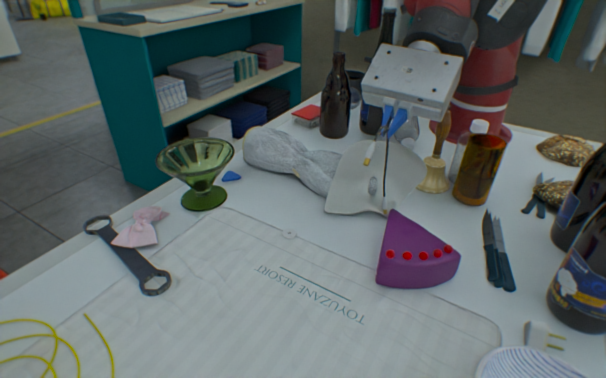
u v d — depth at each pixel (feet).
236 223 2.101
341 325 1.544
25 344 1.470
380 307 1.623
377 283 1.718
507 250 1.956
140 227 1.972
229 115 8.412
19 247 5.919
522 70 7.773
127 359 1.408
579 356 1.455
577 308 1.483
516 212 2.237
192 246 1.936
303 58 10.459
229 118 8.324
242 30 9.184
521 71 7.791
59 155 8.481
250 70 8.072
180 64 7.123
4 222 6.440
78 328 1.520
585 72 7.229
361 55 9.501
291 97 9.782
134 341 1.472
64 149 8.728
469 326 1.550
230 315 1.579
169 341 1.473
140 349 1.443
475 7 1.947
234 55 7.994
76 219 6.530
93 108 10.896
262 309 1.607
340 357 1.425
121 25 5.309
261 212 2.209
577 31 7.000
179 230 2.063
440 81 1.750
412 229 1.833
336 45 8.545
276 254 1.892
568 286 1.497
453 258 1.673
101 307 1.609
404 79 1.813
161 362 1.399
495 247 1.933
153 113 5.945
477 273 1.817
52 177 7.685
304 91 10.976
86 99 11.513
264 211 2.218
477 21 2.103
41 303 1.637
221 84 7.257
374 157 2.168
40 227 6.338
